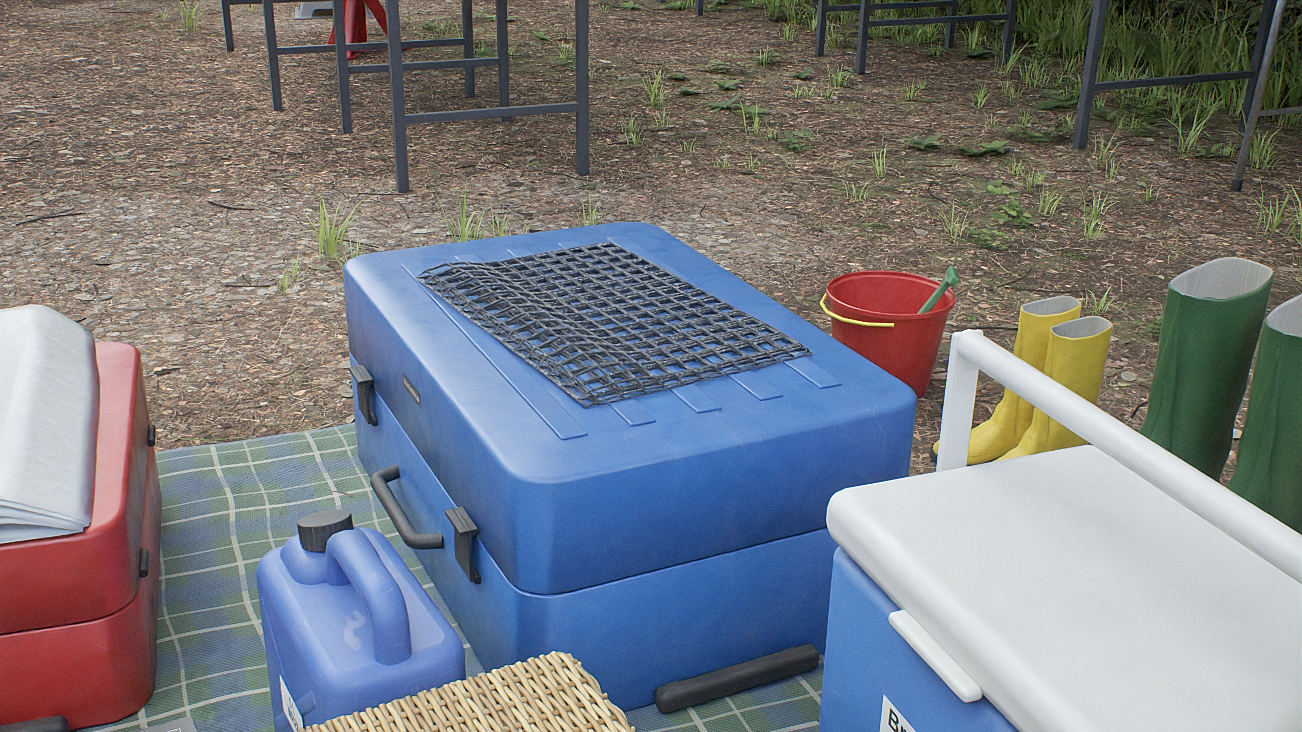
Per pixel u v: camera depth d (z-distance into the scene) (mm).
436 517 1461
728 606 1334
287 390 2022
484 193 3054
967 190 3169
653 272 1672
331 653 1062
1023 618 870
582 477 1193
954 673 869
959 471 1060
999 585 906
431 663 1065
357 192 3036
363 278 1655
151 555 1462
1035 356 1789
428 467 1461
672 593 1293
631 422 1285
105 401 1469
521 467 1200
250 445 1845
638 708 1334
